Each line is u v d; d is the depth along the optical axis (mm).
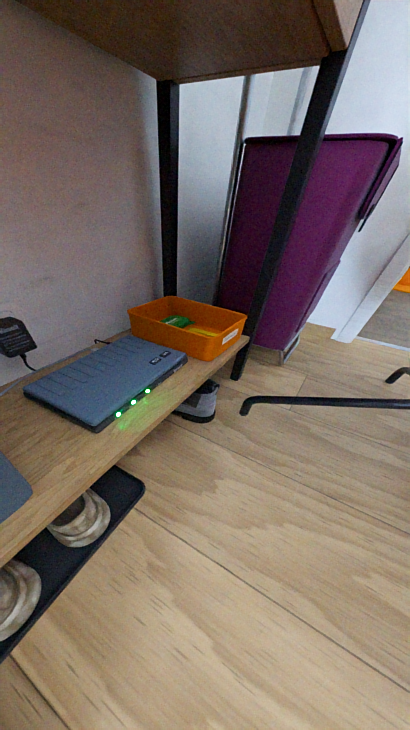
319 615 302
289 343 720
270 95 604
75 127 318
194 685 254
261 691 253
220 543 360
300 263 492
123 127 366
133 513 388
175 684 254
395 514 408
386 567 347
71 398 320
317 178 397
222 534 370
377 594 322
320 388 681
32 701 241
